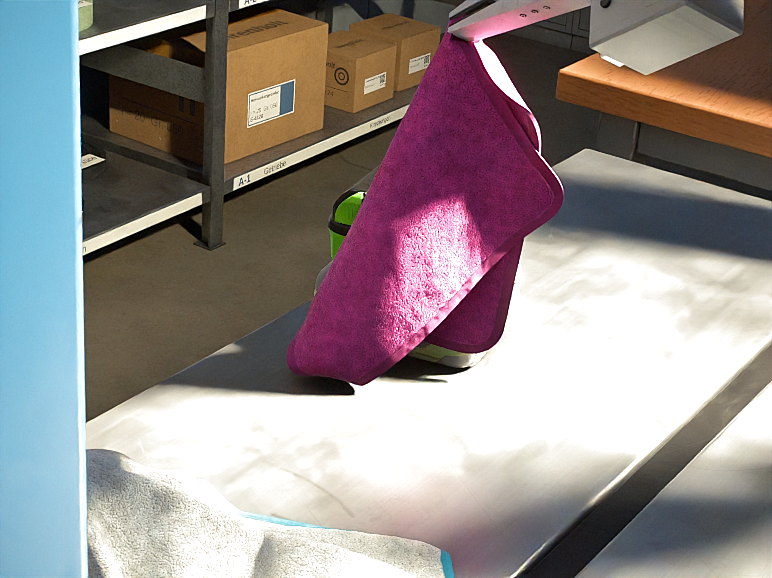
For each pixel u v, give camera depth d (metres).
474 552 0.777
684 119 1.397
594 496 0.832
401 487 0.826
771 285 1.095
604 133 1.472
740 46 1.570
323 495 0.814
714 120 1.381
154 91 3.175
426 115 0.859
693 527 0.812
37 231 0.316
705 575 0.774
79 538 0.360
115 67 3.131
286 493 0.813
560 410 0.913
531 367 0.959
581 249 1.128
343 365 0.905
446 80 0.854
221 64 2.969
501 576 0.761
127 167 3.119
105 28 2.684
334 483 0.825
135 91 3.210
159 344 2.746
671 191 1.246
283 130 3.295
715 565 0.782
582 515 0.817
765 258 1.138
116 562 0.706
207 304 2.901
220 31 2.936
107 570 0.683
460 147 0.868
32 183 0.311
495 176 0.880
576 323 1.019
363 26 3.690
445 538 0.786
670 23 0.697
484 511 0.811
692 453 0.887
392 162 0.869
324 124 3.432
